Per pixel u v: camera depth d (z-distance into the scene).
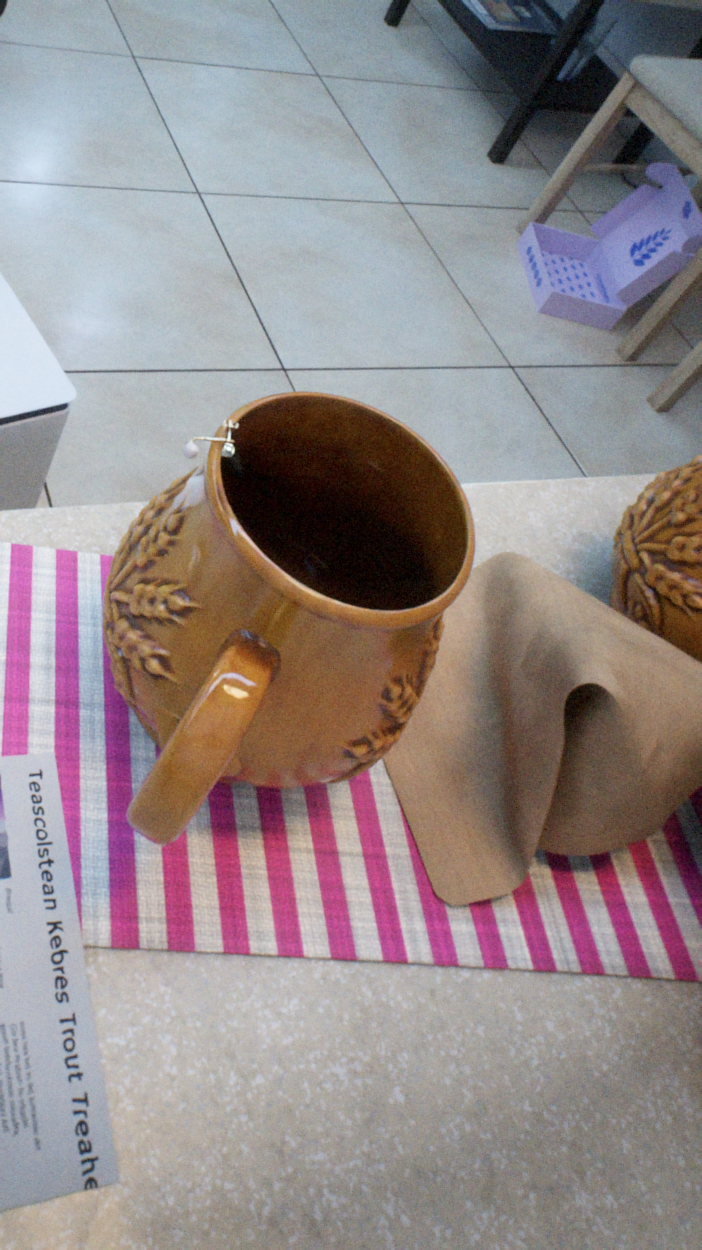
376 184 2.674
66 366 1.949
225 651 0.396
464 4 3.133
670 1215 0.425
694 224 2.381
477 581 0.605
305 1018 0.433
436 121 2.982
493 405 2.205
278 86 2.880
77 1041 0.406
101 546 0.560
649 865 0.520
